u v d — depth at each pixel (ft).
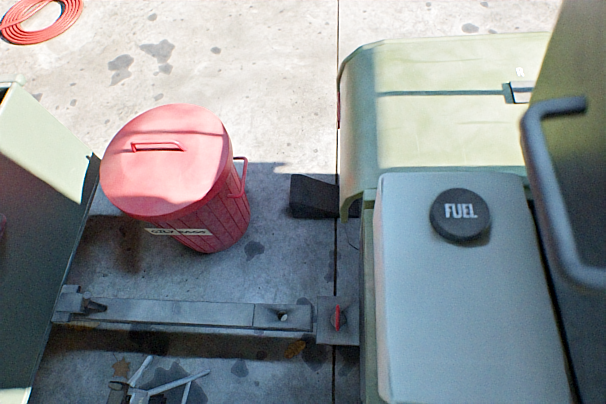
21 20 5.640
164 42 5.127
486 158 1.939
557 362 1.212
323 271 3.439
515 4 4.692
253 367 3.137
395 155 2.009
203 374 3.057
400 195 1.544
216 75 4.723
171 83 4.752
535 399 1.173
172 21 5.312
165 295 3.512
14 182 2.226
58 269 2.570
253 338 3.243
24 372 2.289
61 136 2.600
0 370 2.129
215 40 5.023
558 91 1.058
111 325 3.440
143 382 3.186
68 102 4.818
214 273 3.550
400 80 2.237
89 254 3.798
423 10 4.829
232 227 3.357
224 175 2.669
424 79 2.220
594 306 0.962
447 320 1.308
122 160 2.699
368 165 2.041
